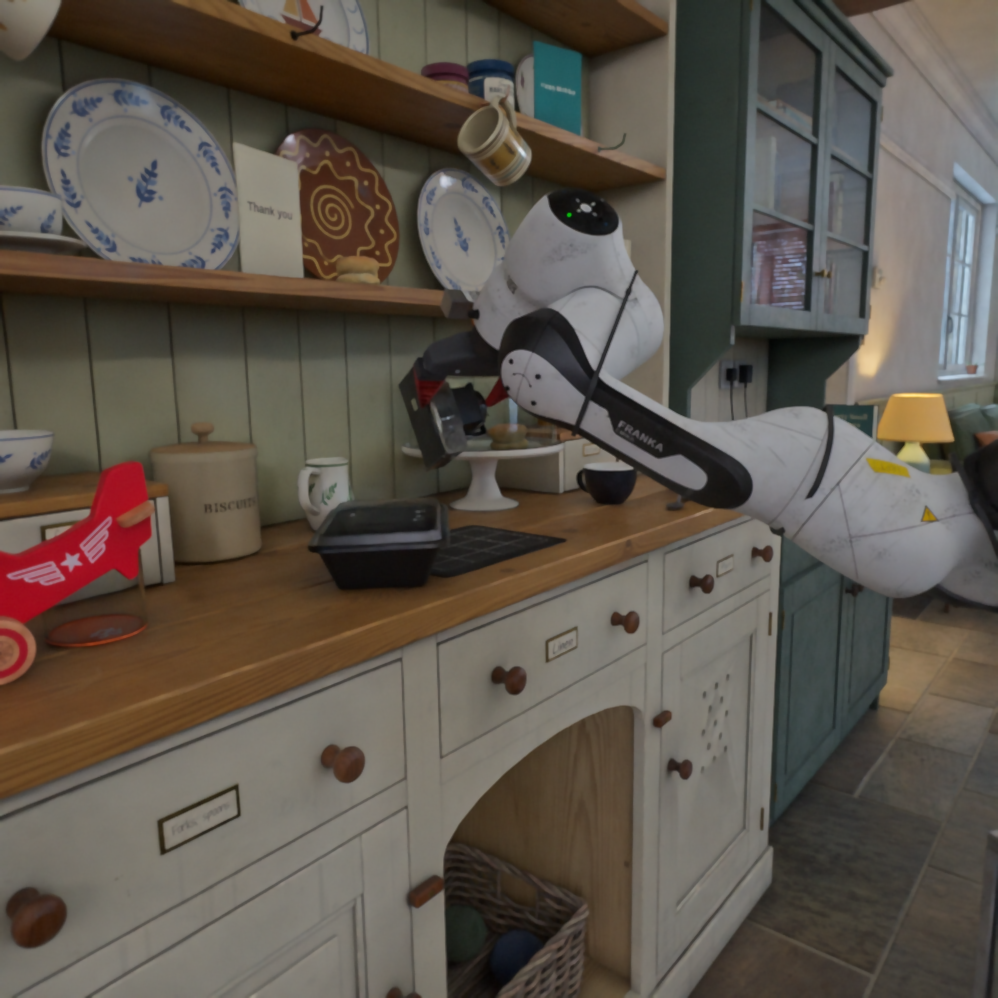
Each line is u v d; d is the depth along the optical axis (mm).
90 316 963
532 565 931
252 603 796
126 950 596
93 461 982
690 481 671
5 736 511
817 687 1990
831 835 1908
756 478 653
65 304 940
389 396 1353
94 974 578
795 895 1695
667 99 1616
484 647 894
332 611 766
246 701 629
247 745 661
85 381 966
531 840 1430
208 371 1090
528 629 957
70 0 814
